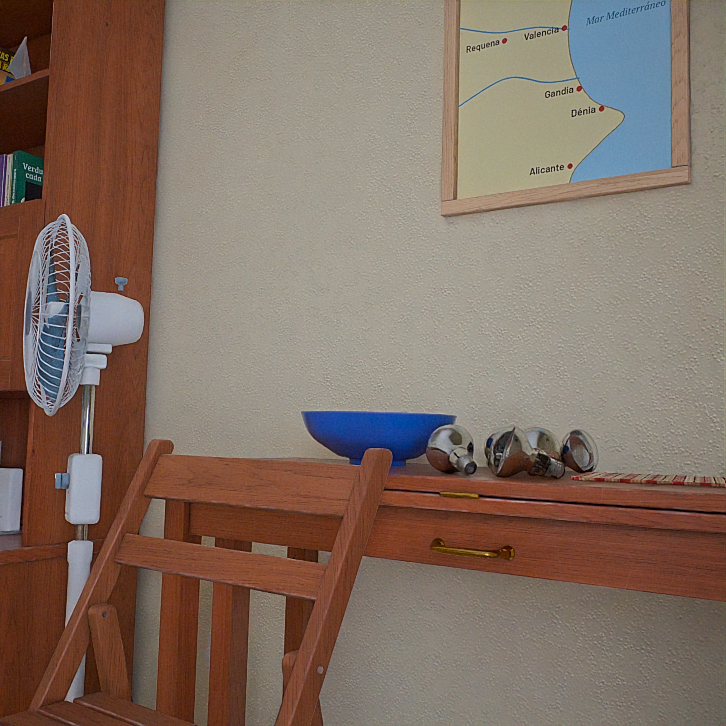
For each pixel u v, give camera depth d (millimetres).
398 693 1757
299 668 926
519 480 1166
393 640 1774
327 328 1939
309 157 2012
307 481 1089
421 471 1362
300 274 1997
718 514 988
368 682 1800
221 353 2120
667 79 1544
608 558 1092
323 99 2002
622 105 1587
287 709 907
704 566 1026
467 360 1731
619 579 1082
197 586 1531
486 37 1762
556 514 1095
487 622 1659
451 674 1693
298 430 1962
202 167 2213
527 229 1680
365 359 1873
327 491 1061
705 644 1433
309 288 1979
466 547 1206
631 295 1553
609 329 1571
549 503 1102
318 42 2026
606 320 1575
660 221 1534
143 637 2192
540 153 1673
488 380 1701
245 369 2070
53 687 1141
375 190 1896
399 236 1849
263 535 1418
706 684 1427
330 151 1977
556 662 1575
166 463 1273
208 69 2231
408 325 1817
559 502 1102
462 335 1742
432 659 1719
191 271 2204
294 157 2038
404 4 1893
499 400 1683
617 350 1559
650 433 1513
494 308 1706
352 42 1967
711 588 1020
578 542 1116
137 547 1206
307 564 1016
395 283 1845
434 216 1803
